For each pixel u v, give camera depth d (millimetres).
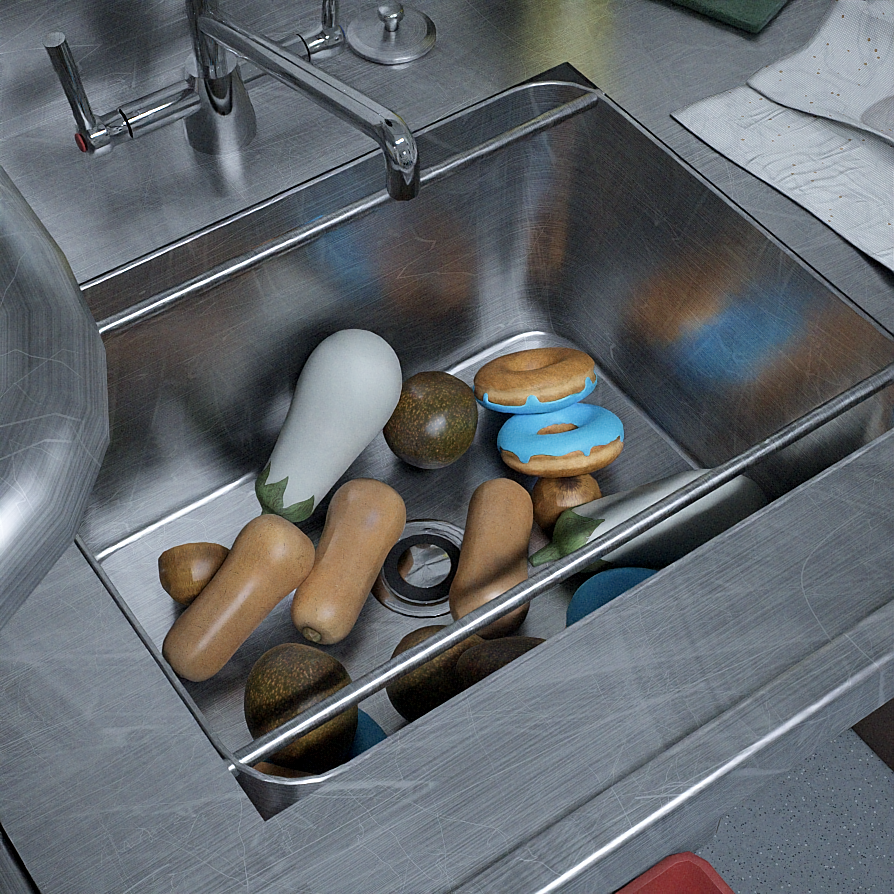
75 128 1101
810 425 992
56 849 819
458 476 1285
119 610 909
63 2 1116
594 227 1271
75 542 943
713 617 903
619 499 1198
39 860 815
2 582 259
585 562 932
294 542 1146
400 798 835
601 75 1203
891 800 1784
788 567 924
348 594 1167
